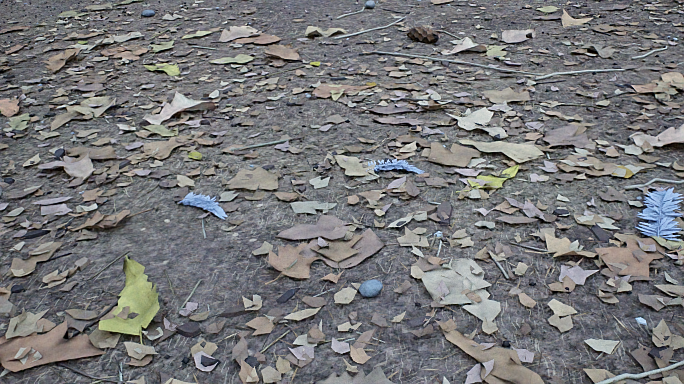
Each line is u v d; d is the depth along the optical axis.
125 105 0.902
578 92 0.842
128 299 0.479
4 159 0.747
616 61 0.970
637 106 0.795
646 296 0.451
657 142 0.687
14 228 0.592
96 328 0.457
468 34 1.166
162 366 0.418
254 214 0.596
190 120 0.833
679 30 1.100
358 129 0.775
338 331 0.440
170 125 0.814
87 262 0.532
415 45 1.115
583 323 0.434
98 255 0.545
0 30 1.357
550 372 0.395
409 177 0.649
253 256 0.531
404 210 0.588
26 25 1.389
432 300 0.466
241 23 1.329
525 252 0.516
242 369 0.406
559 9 1.313
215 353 0.426
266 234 0.562
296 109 0.850
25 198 0.652
